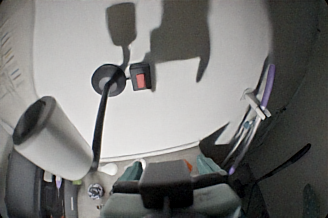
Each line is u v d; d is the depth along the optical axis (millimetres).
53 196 266
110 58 214
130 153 527
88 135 368
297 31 194
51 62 168
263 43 247
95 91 244
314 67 301
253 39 236
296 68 372
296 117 561
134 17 168
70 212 253
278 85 435
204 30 211
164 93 317
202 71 291
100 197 379
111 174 450
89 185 419
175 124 433
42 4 67
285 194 518
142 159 499
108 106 302
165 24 191
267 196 765
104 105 184
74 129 66
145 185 56
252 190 951
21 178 184
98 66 218
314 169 273
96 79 220
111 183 445
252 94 390
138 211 53
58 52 161
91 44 180
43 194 251
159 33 202
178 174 64
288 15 151
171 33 207
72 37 155
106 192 410
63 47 160
